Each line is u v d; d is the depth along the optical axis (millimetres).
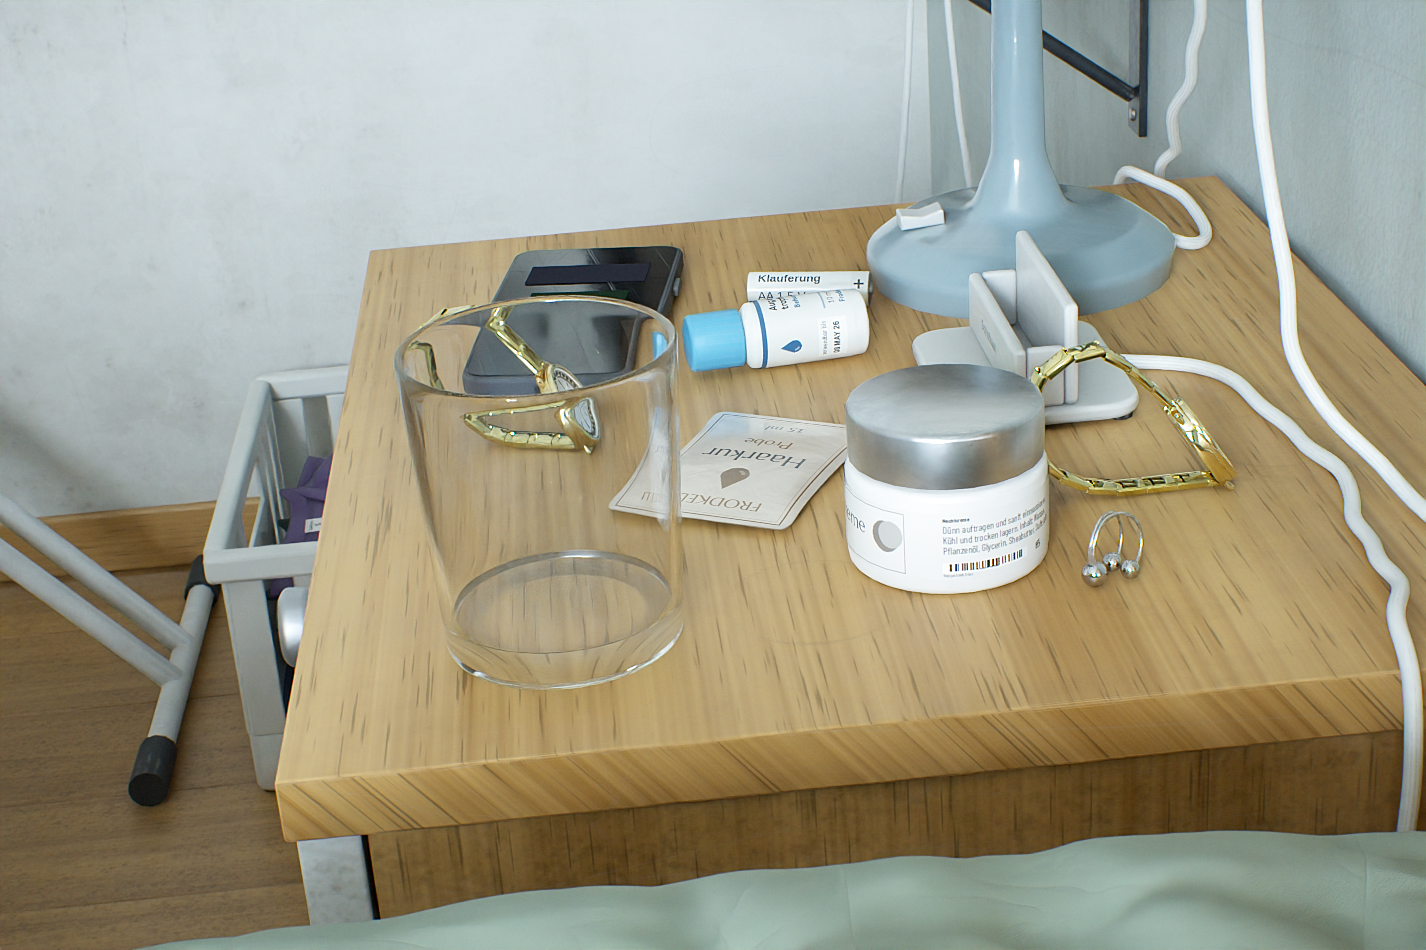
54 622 1960
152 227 1929
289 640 834
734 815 632
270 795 1679
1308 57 940
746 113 1932
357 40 1880
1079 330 856
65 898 1573
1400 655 625
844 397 832
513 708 640
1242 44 1030
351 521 762
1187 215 997
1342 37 897
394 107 1905
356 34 1878
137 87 1881
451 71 1897
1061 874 471
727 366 856
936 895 459
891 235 936
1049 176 923
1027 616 670
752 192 1960
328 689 657
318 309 1971
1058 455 773
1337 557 691
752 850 638
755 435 794
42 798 1696
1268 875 461
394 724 636
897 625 670
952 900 457
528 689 649
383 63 1889
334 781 613
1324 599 667
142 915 1548
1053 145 1455
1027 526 684
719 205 1963
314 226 1941
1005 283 857
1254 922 435
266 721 1654
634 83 1914
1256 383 819
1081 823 643
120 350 1971
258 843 1620
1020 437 672
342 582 720
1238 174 1055
